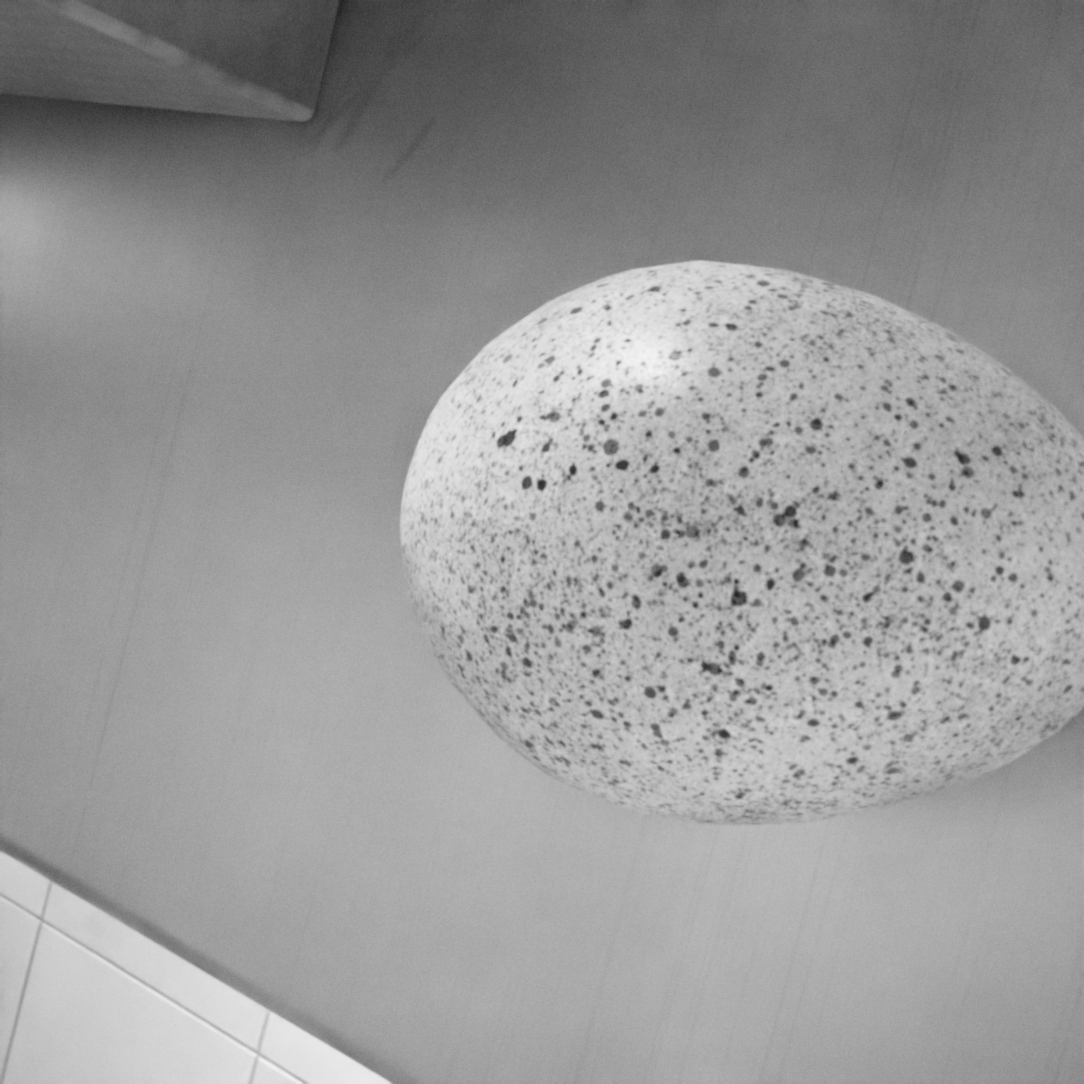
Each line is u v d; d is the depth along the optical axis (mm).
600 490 146
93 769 265
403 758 230
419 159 240
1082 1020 175
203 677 254
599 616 147
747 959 197
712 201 211
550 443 150
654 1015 203
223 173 263
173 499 262
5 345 290
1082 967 175
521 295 227
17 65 262
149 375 268
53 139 288
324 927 235
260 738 245
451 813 224
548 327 160
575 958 211
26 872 1550
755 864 198
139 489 266
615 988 207
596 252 221
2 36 240
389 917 228
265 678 246
